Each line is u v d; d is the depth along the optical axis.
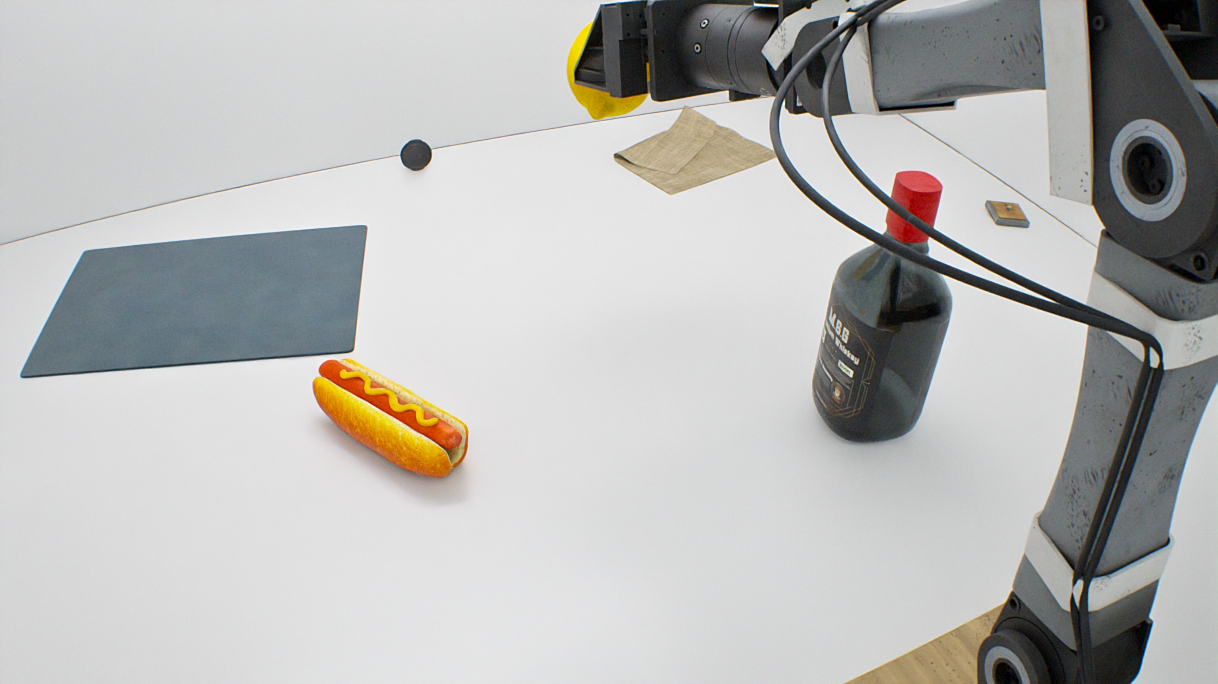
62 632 0.561
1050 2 0.307
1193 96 0.266
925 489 0.704
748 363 0.825
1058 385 0.812
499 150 1.156
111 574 0.606
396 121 1.114
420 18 1.048
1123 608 0.382
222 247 0.955
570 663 0.574
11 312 0.857
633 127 1.223
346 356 0.817
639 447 0.736
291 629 0.583
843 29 0.443
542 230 1.000
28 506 0.650
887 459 0.730
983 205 1.090
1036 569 0.400
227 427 0.736
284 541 0.643
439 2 1.046
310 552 0.637
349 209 1.029
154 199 1.030
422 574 0.627
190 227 0.995
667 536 0.662
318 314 0.861
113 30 0.894
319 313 0.862
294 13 0.978
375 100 1.085
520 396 0.781
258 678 0.550
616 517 0.676
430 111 1.125
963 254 0.332
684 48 0.627
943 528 0.671
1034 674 0.396
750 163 1.145
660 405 0.777
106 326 0.837
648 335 0.854
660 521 0.674
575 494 0.693
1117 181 0.306
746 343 0.849
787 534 0.666
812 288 0.926
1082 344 0.865
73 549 0.621
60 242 0.969
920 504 0.691
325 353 0.816
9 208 0.947
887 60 0.442
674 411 0.771
